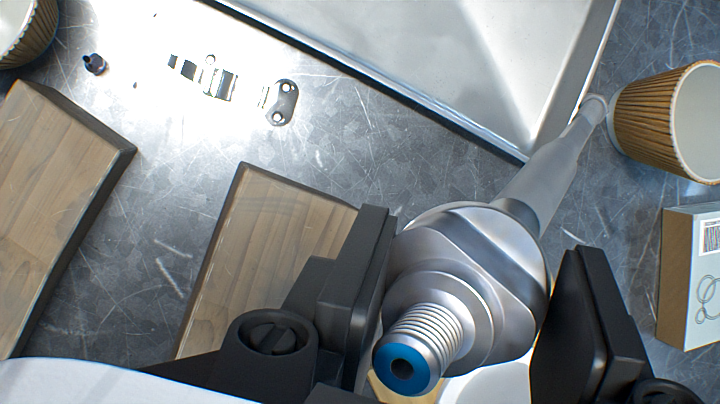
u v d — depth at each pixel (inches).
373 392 20.34
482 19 19.56
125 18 17.13
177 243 18.32
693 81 18.85
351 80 18.91
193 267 18.51
